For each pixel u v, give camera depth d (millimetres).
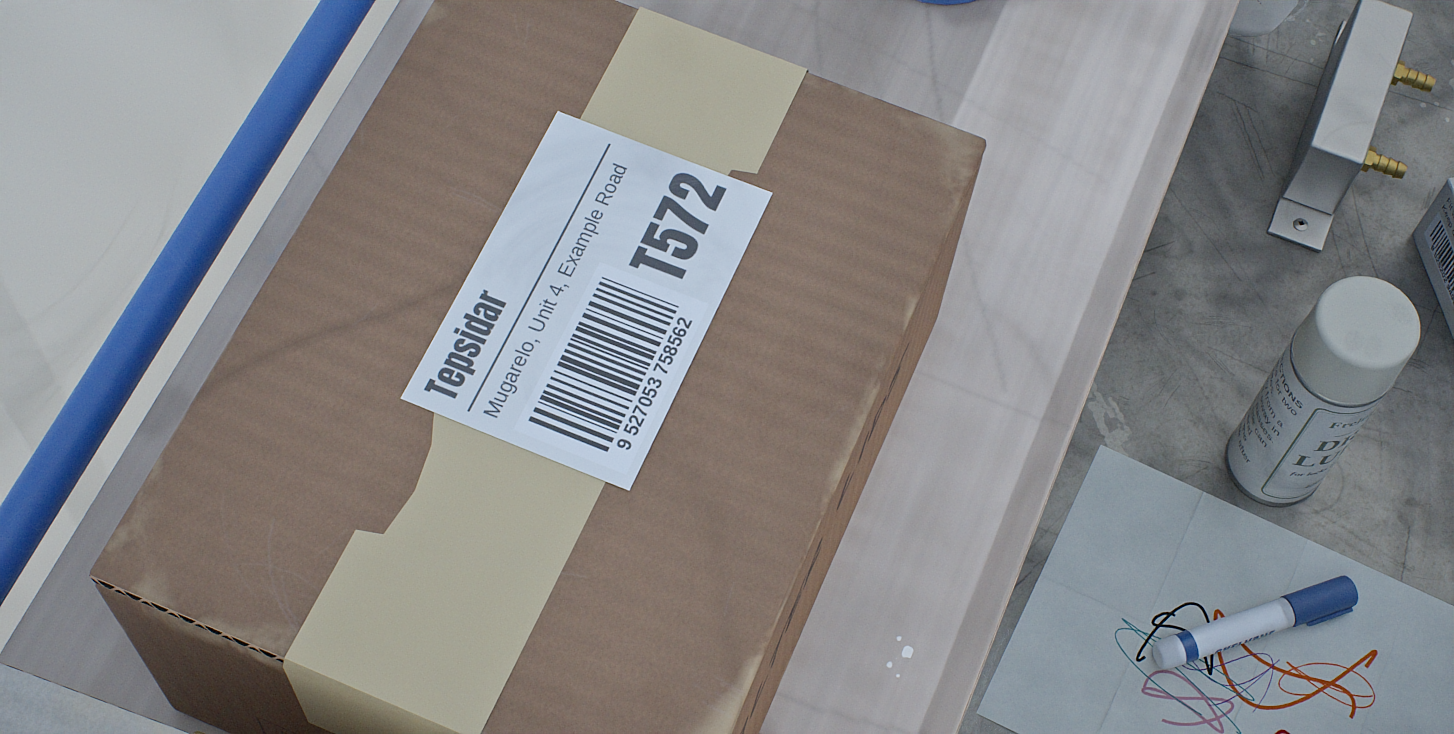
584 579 492
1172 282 1482
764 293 528
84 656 580
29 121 1238
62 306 1367
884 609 598
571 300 525
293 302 520
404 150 541
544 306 524
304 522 495
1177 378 1449
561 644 485
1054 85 680
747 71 556
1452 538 1407
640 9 563
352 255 527
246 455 501
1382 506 1414
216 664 507
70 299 1374
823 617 596
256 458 501
